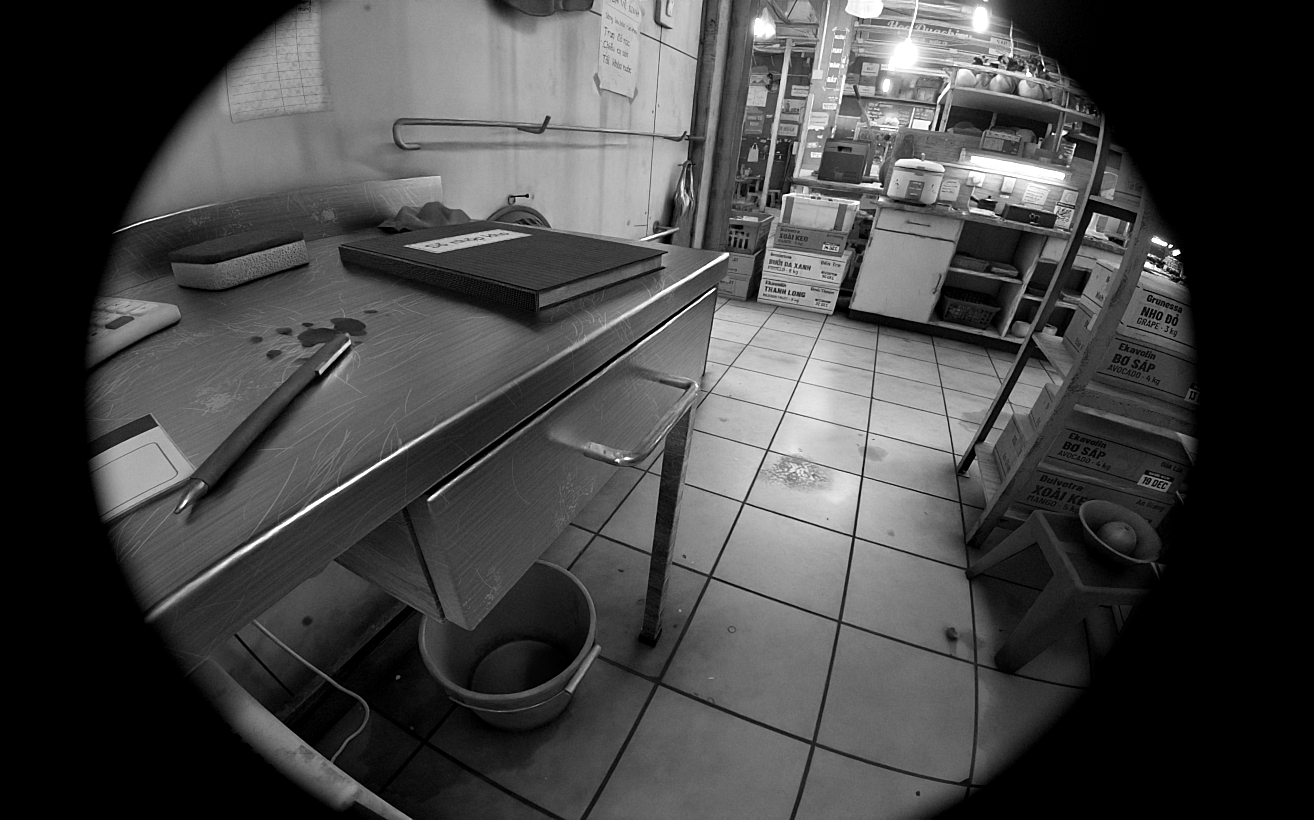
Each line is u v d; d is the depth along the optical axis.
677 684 0.867
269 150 0.433
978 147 2.413
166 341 0.249
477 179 0.710
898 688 0.861
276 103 0.418
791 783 0.705
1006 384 1.306
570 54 0.794
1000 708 0.805
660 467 1.461
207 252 0.322
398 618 0.773
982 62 2.465
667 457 0.663
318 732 0.698
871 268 2.606
